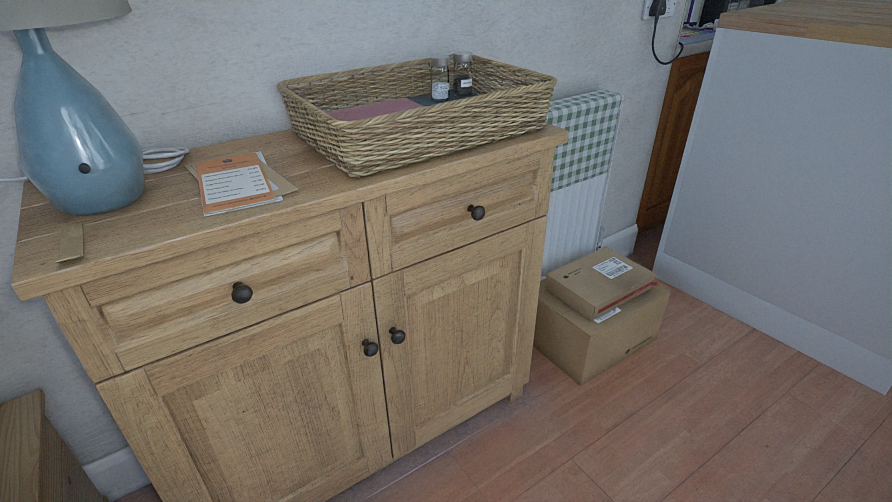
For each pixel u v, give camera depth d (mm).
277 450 947
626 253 2030
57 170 645
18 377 952
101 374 684
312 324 854
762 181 1483
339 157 789
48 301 606
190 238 654
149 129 888
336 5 971
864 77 1212
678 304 1774
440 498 1175
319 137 841
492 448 1288
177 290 698
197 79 895
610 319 1407
